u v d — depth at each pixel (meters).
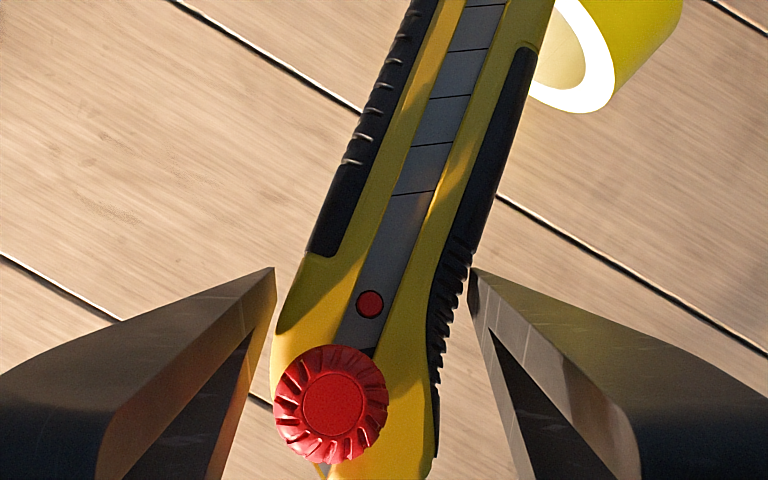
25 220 0.291
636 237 0.314
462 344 0.305
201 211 0.297
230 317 0.112
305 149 0.303
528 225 0.310
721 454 0.070
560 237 0.311
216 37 0.302
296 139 0.303
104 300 0.292
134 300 0.293
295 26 0.305
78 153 0.294
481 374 0.305
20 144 0.292
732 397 0.076
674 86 0.319
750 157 0.321
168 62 0.299
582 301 0.310
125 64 0.298
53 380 0.079
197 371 0.098
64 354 0.087
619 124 0.316
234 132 0.300
